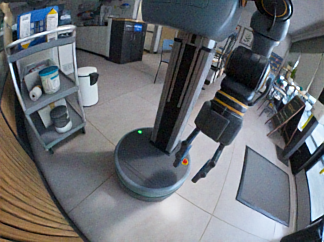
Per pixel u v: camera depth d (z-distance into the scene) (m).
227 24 0.215
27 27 0.290
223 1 0.174
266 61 0.132
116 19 2.059
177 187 0.683
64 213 0.538
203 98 2.175
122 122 1.325
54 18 0.384
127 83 2.012
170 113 0.658
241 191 0.950
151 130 0.962
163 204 0.800
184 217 0.746
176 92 0.577
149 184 0.650
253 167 1.193
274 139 1.767
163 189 0.645
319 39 0.767
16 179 0.238
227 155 1.274
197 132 0.242
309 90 1.322
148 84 2.123
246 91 0.165
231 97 0.172
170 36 4.248
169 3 0.227
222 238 0.628
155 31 3.532
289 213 0.721
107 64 2.580
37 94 0.564
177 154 0.267
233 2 0.168
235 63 0.158
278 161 1.353
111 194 0.773
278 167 1.253
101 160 0.950
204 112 0.207
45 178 0.672
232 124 0.182
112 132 1.194
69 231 0.370
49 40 0.450
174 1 0.217
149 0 0.248
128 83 2.018
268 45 0.219
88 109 1.359
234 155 1.293
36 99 0.577
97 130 1.168
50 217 0.314
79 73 1.103
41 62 0.771
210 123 0.183
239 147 1.411
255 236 0.608
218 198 0.889
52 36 0.451
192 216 0.758
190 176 1.015
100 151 1.009
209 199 0.876
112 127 1.242
